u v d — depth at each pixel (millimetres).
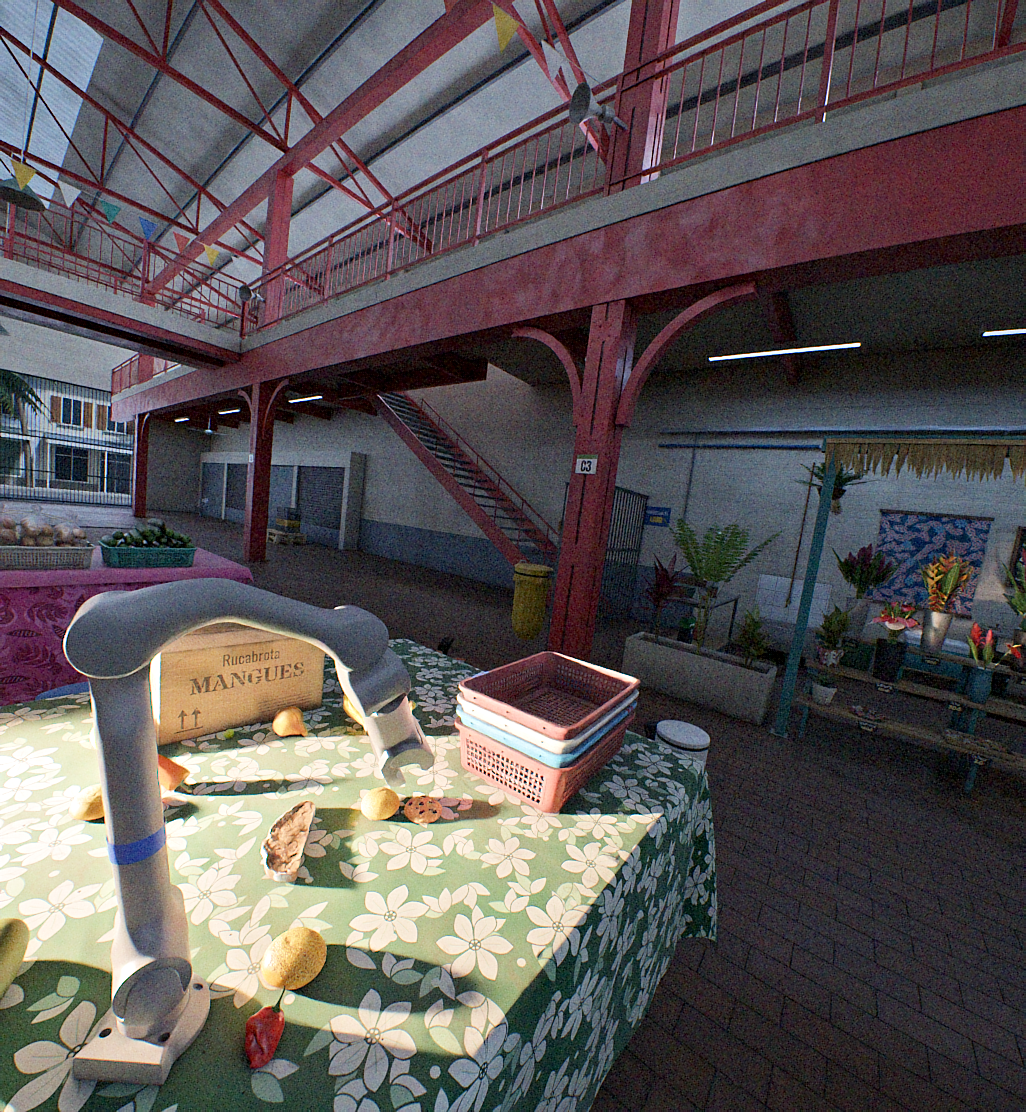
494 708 958
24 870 610
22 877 598
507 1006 528
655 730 2277
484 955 590
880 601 5192
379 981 538
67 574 2118
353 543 11836
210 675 1008
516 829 846
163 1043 420
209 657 1002
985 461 2594
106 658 357
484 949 598
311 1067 441
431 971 559
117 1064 399
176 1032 434
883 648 3280
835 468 3070
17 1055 406
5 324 13612
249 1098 408
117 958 408
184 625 397
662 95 3493
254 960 541
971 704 2933
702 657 3734
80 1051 400
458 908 658
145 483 13964
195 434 18427
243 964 534
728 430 6076
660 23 3297
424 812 845
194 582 410
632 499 6549
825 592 5545
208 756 946
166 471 17849
